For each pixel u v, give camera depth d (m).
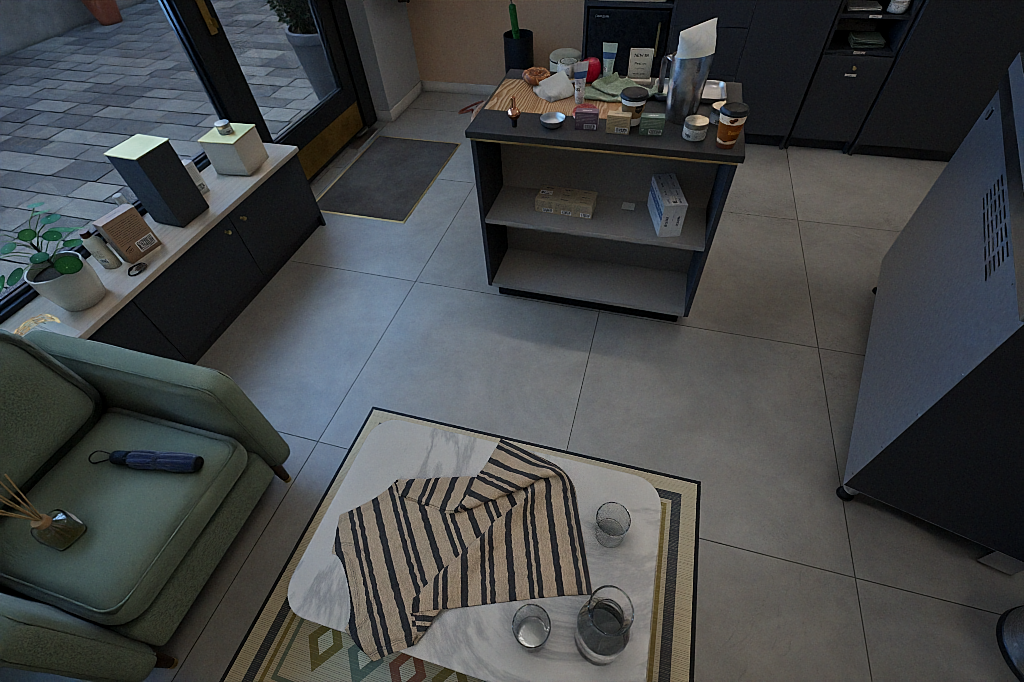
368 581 1.052
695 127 1.471
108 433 1.325
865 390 1.603
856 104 2.695
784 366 1.900
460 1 3.270
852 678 1.242
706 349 1.974
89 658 1.014
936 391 1.121
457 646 0.966
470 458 1.237
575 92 1.688
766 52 2.616
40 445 1.203
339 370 1.989
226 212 2.000
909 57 2.466
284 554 1.512
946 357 1.143
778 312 2.091
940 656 1.264
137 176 1.753
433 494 1.172
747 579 1.406
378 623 0.997
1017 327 0.914
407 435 1.290
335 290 2.314
